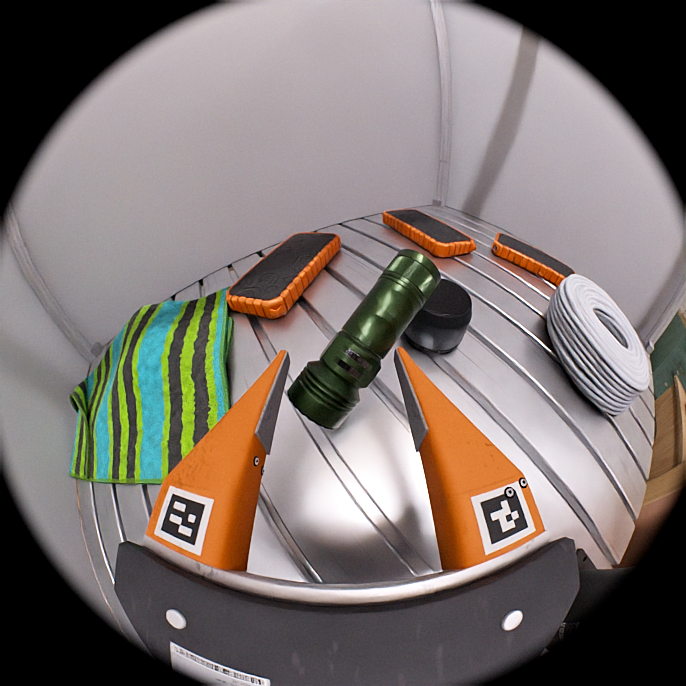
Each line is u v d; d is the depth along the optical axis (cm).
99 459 10.5
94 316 19.3
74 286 14.2
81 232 11.4
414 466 12.0
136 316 19.9
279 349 19.0
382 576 7.6
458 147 33.3
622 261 14.7
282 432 14.1
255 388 8.9
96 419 12.6
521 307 20.6
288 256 26.0
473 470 5.1
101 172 8.7
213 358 17.1
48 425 7.0
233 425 7.0
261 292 21.1
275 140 21.9
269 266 24.8
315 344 19.1
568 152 13.3
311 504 10.9
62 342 13.7
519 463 10.7
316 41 9.1
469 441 6.1
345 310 21.7
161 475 11.1
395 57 14.4
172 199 19.4
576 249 24.0
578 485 7.7
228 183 23.1
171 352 17.2
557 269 22.9
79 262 13.3
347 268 26.9
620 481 5.4
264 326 21.1
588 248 21.3
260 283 22.4
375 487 11.4
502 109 17.5
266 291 21.2
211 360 17.0
